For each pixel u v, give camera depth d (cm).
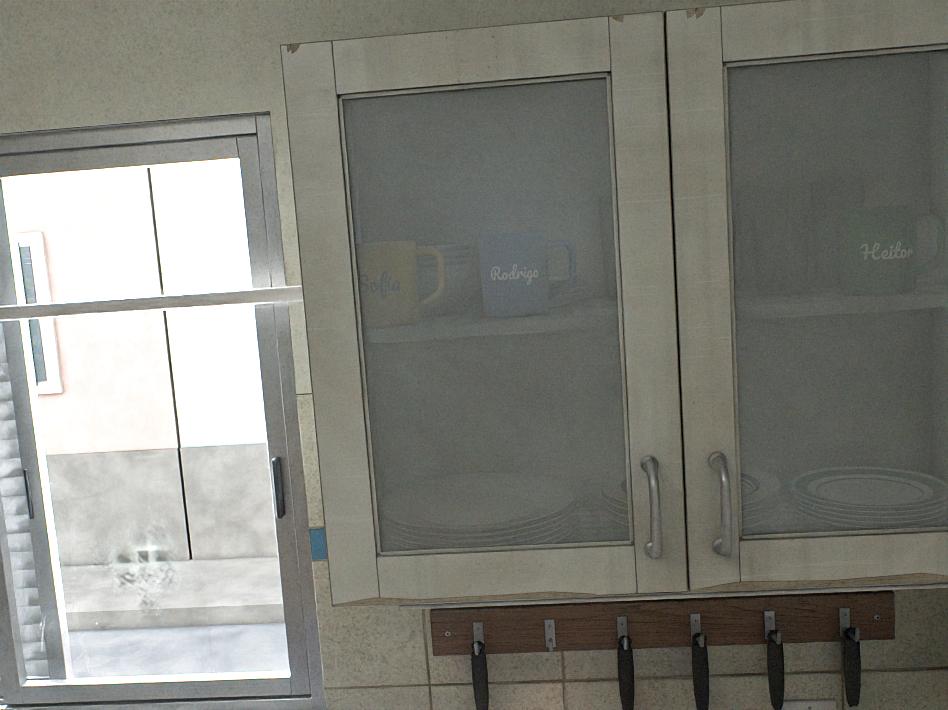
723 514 95.4
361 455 101.4
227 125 130.2
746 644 131.5
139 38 127.9
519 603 106.3
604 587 101.5
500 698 136.3
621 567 101.0
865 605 129.5
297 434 135.3
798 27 92.6
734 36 93.1
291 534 137.9
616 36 93.9
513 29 94.5
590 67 94.5
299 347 131.9
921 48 92.4
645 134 94.9
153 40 127.8
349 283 99.0
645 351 97.8
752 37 93.0
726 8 92.8
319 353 100.3
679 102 94.3
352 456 101.5
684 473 99.5
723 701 134.0
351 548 102.9
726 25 93.0
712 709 134.3
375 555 102.8
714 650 133.1
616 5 122.9
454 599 102.8
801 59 93.3
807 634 130.6
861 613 129.7
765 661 132.8
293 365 132.5
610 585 101.4
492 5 124.0
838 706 132.9
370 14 125.3
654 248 96.4
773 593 104.1
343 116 97.2
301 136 97.4
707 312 96.8
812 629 130.5
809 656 132.2
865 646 131.5
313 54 96.2
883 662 131.6
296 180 98.0
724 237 95.7
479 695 131.7
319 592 136.1
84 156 132.7
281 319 133.2
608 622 132.4
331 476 102.0
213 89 128.1
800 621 130.5
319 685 140.1
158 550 140.5
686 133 94.6
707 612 131.2
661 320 97.3
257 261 133.0
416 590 103.0
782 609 130.4
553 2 123.5
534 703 136.0
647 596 105.2
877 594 129.3
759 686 133.3
